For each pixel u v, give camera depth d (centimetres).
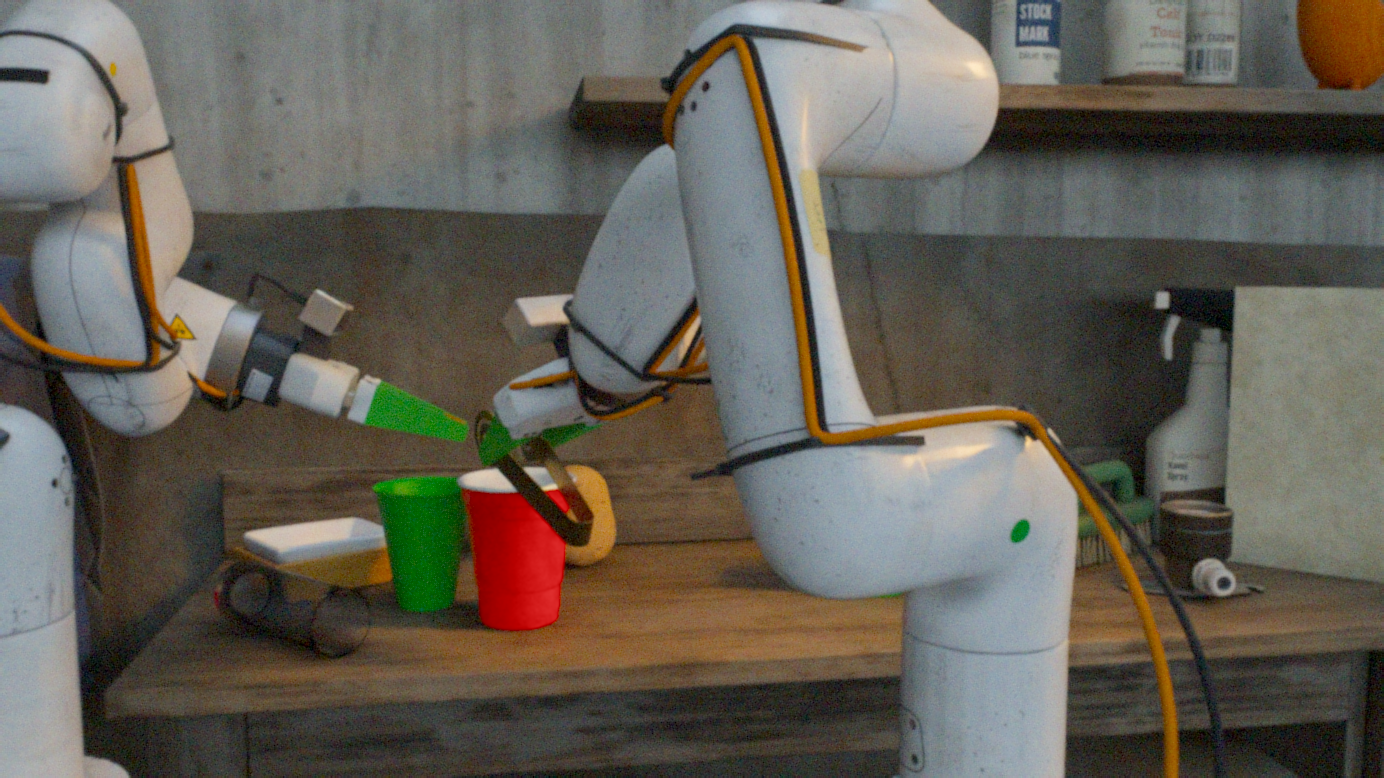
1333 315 113.7
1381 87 138.6
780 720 95.9
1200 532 107.0
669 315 71.5
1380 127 125.8
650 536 129.0
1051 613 57.1
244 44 119.9
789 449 50.3
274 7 120.0
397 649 94.8
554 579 100.0
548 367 85.6
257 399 90.3
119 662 124.4
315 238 122.7
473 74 123.5
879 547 51.0
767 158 50.7
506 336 126.7
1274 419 117.5
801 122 52.7
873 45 56.2
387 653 93.8
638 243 69.8
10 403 104.8
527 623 99.1
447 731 92.0
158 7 118.4
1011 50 120.0
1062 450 54.4
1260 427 118.4
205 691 86.8
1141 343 137.4
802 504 50.9
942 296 133.3
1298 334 115.6
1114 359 137.1
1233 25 124.0
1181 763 143.9
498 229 125.4
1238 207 137.6
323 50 121.1
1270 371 117.4
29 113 64.3
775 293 51.4
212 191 121.0
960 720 57.3
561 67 124.7
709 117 53.7
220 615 103.7
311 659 92.5
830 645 95.6
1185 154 135.9
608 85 103.1
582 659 92.4
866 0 61.4
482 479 103.7
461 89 123.5
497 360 126.8
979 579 57.6
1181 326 137.9
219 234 121.3
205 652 94.1
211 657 93.0
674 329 71.6
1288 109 112.6
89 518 117.4
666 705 94.4
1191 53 124.4
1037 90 108.8
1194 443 126.4
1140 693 100.4
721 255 53.2
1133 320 136.9
